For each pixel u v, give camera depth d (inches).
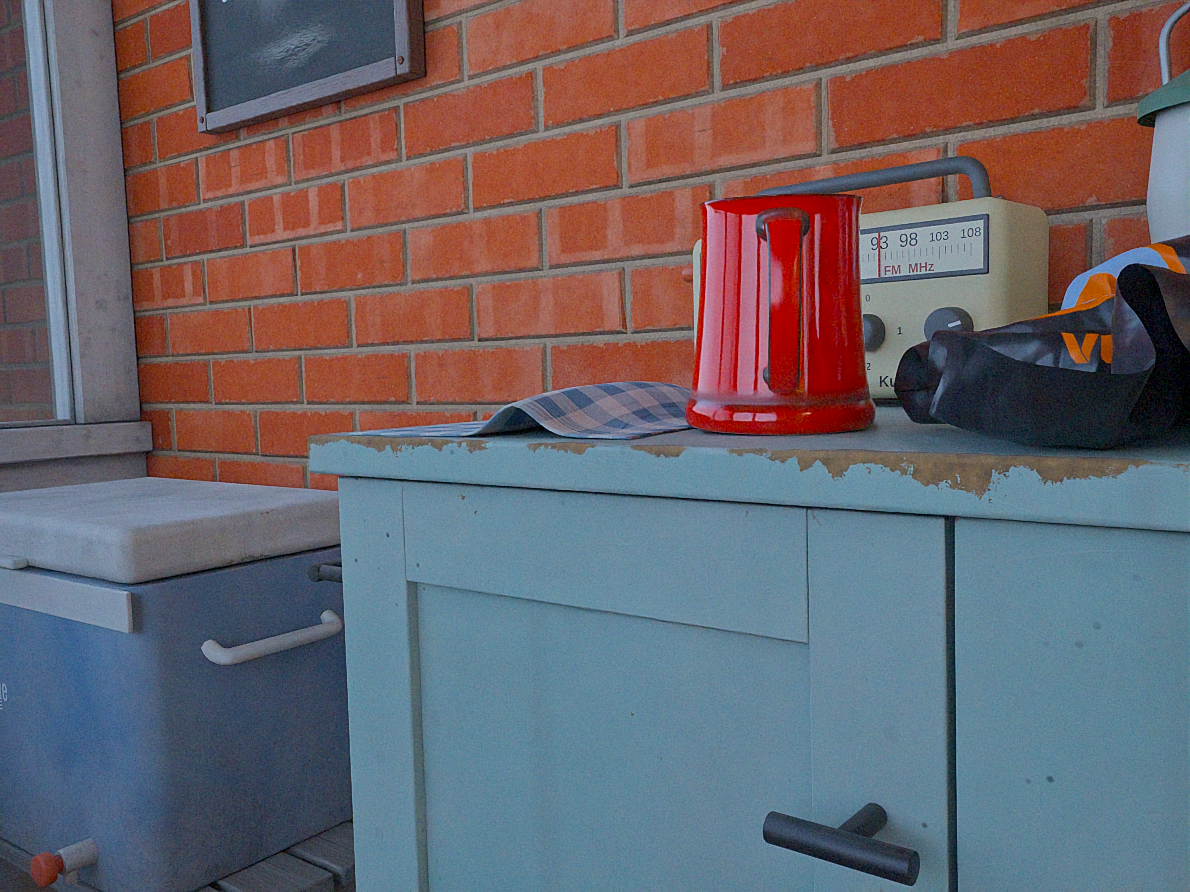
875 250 28.11
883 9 33.06
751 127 36.23
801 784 17.12
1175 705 13.34
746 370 19.08
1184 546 13.13
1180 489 12.69
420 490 21.88
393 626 22.75
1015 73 30.77
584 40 40.42
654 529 18.18
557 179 41.79
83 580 39.36
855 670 16.02
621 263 40.31
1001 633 14.61
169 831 38.99
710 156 37.33
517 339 43.97
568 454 18.65
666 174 38.54
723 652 17.86
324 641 44.30
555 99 41.56
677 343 38.83
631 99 39.28
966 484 14.27
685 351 38.63
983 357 13.78
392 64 45.69
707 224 19.70
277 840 42.71
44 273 61.85
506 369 44.34
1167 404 14.29
